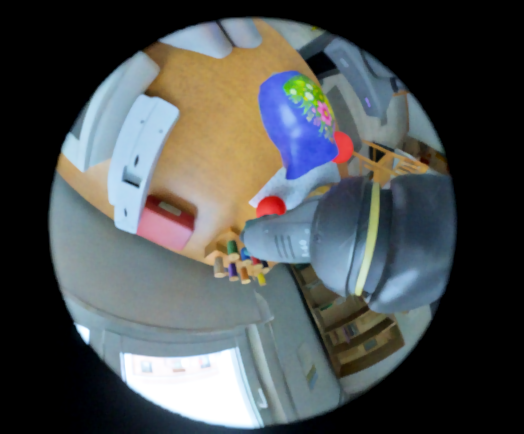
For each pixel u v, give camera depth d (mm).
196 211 229
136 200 107
